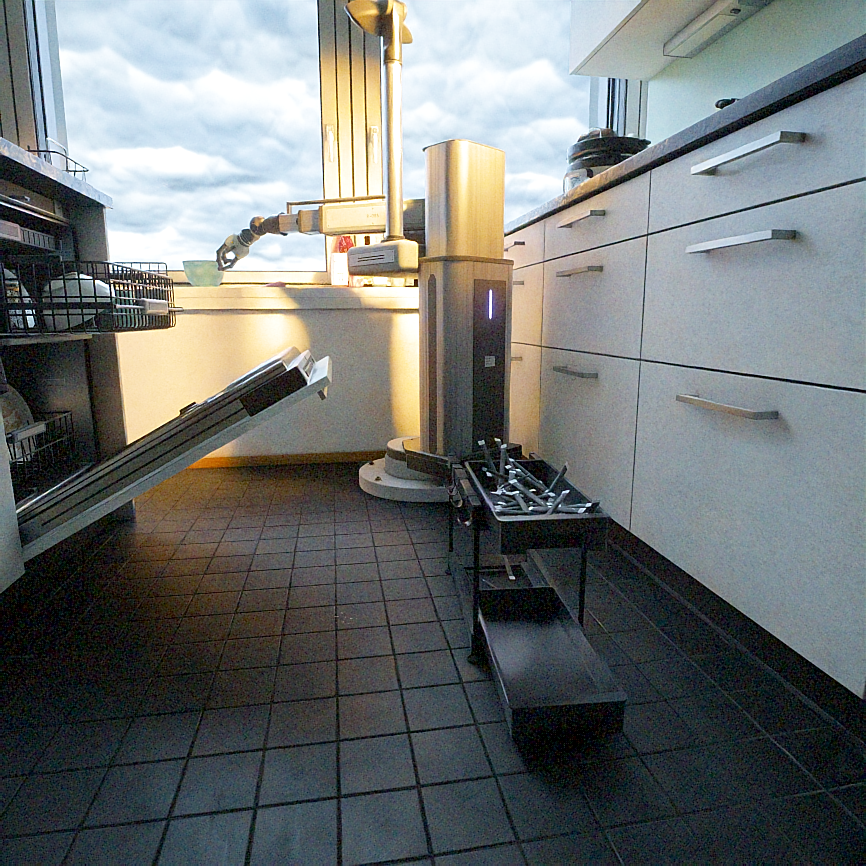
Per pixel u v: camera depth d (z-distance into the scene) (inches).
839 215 28.63
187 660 39.09
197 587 49.86
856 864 23.97
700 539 40.92
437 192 66.70
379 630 42.91
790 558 32.66
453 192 65.38
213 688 36.12
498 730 32.40
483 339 69.21
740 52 69.81
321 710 34.11
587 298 57.79
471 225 66.75
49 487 54.12
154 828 26.02
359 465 91.05
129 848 24.98
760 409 34.65
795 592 32.36
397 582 50.73
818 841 25.12
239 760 30.17
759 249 34.21
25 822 26.20
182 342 86.18
